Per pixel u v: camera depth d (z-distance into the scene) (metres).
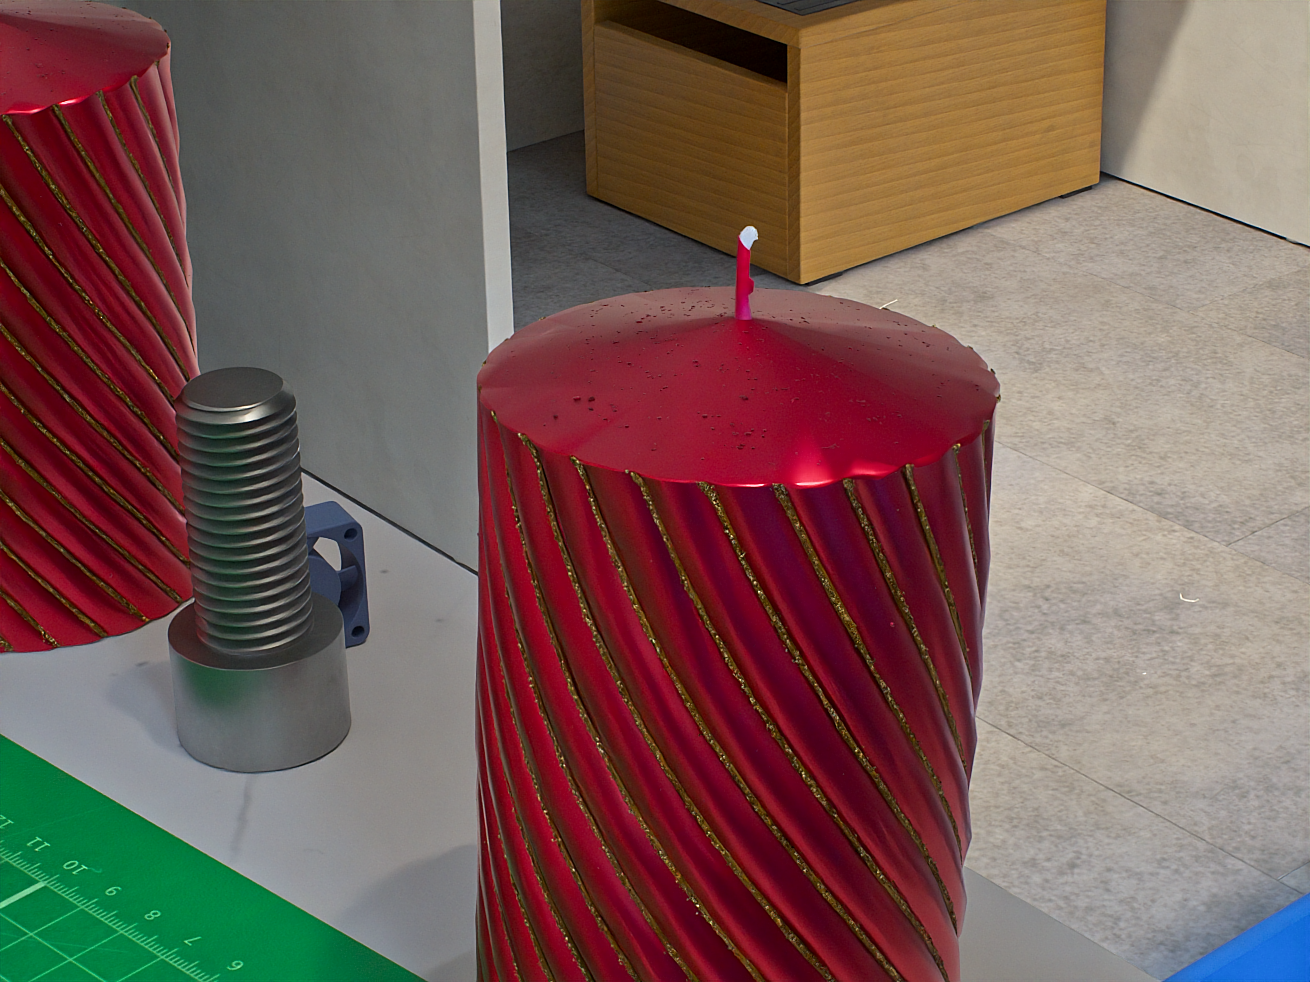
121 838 0.480
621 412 0.371
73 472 0.528
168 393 0.540
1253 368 2.426
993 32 2.634
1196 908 1.741
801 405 0.371
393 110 2.025
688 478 0.360
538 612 0.379
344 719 0.510
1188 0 2.673
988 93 2.657
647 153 2.699
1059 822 1.827
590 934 0.391
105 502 0.534
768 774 0.375
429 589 0.560
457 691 0.526
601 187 2.770
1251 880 1.765
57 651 0.541
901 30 2.558
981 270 2.621
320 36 2.069
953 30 2.600
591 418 0.371
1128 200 2.770
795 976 0.389
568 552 0.373
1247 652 2.010
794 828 0.379
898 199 2.628
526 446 0.372
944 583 0.379
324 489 0.599
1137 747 1.904
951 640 0.382
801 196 2.549
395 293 2.095
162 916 0.460
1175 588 2.093
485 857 0.409
